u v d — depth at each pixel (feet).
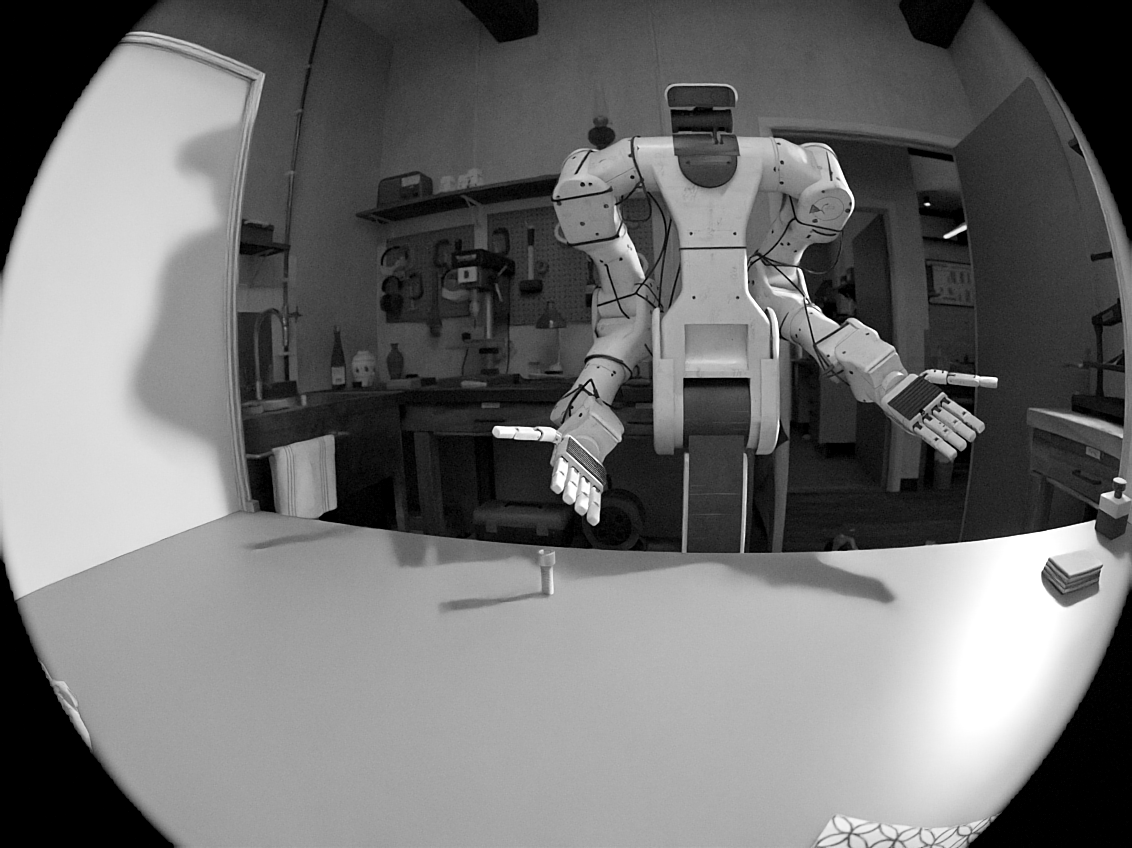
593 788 0.781
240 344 5.764
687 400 2.869
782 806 0.660
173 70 1.510
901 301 10.182
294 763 0.758
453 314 8.272
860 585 1.503
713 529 2.860
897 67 5.671
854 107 6.093
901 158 9.626
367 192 8.170
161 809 0.414
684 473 2.928
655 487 7.788
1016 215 4.227
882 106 5.934
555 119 7.460
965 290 17.727
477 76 7.643
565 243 7.563
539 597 1.634
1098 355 2.475
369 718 0.963
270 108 5.556
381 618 1.453
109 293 1.547
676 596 1.598
